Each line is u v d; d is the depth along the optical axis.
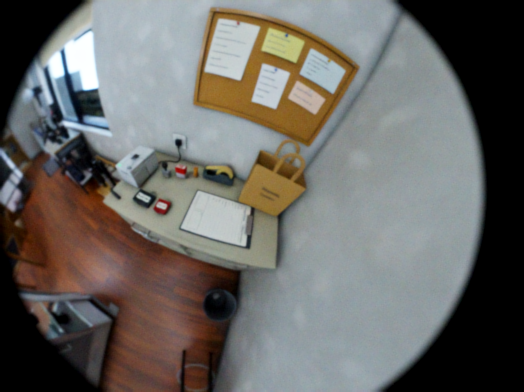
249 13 0.143
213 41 0.230
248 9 0.135
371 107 0.204
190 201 0.535
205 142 0.579
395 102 0.121
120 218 0.923
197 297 0.771
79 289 0.327
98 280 0.491
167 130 0.549
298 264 0.377
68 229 0.537
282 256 0.500
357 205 0.235
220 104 0.418
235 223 0.530
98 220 0.791
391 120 0.144
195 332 0.565
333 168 0.365
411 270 0.061
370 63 0.149
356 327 0.092
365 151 0.235
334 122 0.370
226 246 0.458
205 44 0.236
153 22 0.139
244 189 0.540
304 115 0.384
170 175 0.580
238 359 0.305
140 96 0.399
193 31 0.200
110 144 0.681
